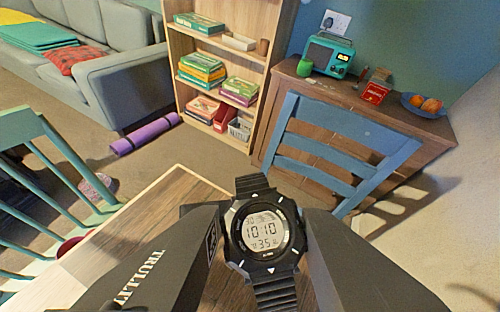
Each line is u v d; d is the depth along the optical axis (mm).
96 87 1146
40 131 478
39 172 1255
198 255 83
